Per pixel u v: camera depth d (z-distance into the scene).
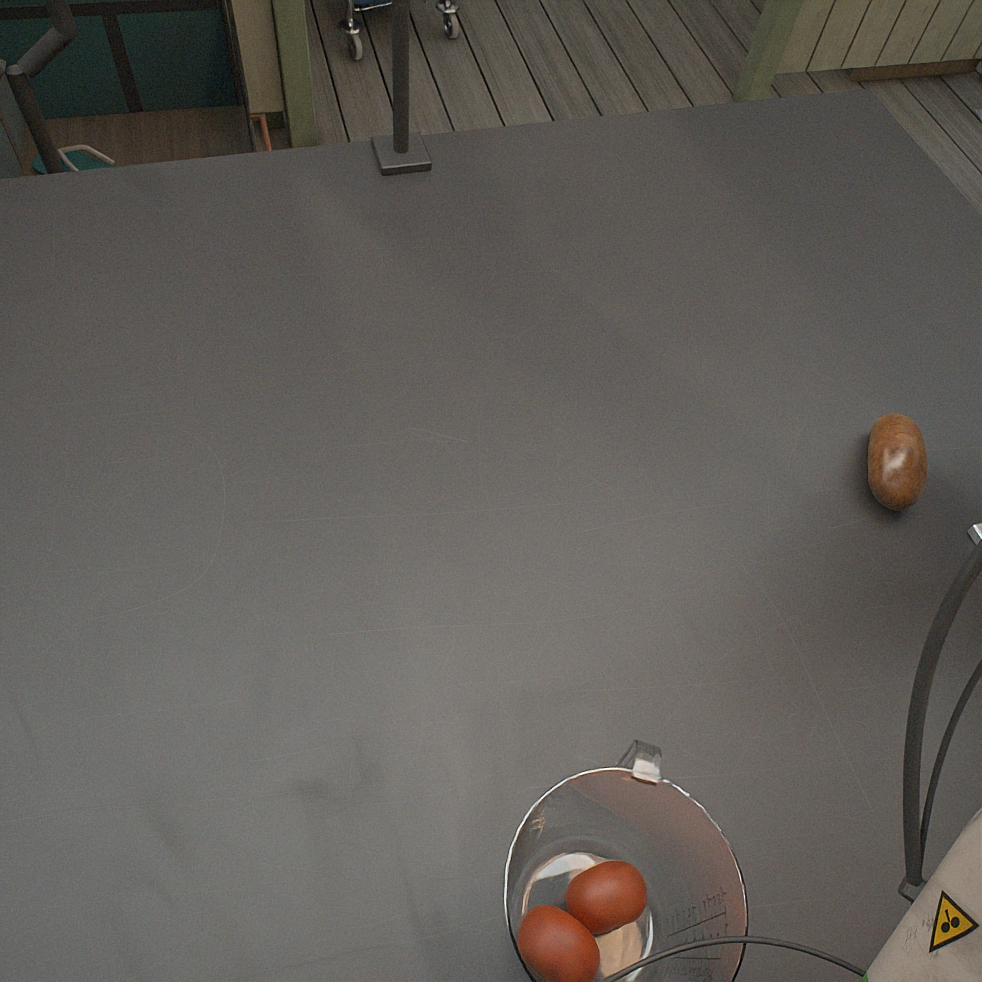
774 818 0.617
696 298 0.912
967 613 0.723
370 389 0.808
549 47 2.617
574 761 0.629
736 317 0.900
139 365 0.803
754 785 0.629
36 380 0.784
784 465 0.796
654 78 2.567
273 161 0.984
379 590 0.693
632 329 0.879
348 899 0.567
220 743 0.616
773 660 0.686
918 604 0.724
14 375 0.785
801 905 0.586
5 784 0.590
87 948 0.540
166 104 1.907
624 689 0.662
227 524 0.716
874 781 0.637
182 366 0.806
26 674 0.634
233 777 0.604
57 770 0.598
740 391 0.843
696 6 2.826
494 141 1.037
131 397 0.782
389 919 0.562
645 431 0.806
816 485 0.786
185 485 0.734
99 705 0.625
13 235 0.885
